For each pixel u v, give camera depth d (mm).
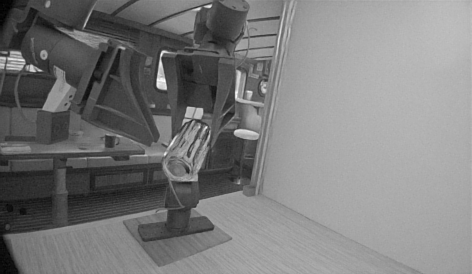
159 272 522
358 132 824
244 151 3797
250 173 4314
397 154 748
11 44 255
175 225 652
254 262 628
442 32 670
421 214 701
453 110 656
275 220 872
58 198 1684
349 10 846
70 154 1570
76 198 2359
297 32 978
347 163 846
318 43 920
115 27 2808
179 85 361
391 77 761
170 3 2292
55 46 274
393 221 750
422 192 702
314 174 923
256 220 847
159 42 3259
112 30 2753
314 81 928
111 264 507
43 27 277
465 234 627
